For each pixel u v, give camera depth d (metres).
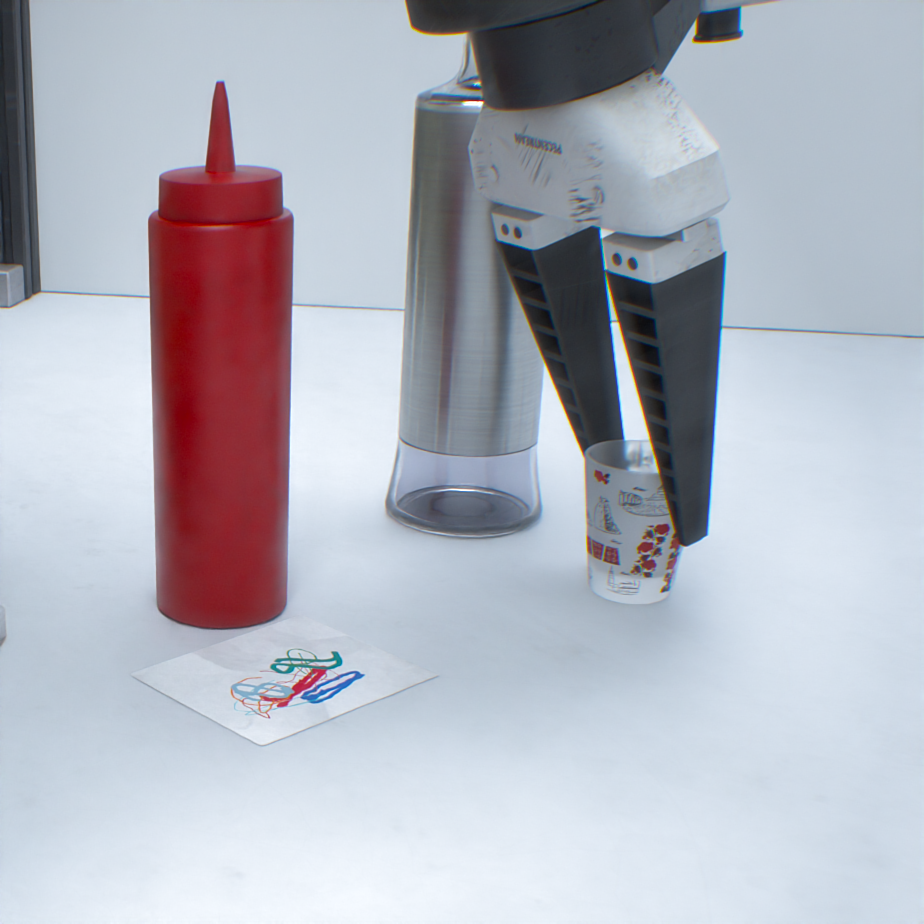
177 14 1.134
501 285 0.694
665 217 0.544
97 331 1.125
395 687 0.596
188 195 0.586
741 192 1.060
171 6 1.133
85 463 0.852
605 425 0.669
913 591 0.670
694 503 0.629
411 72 1.098
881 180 1.030
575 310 0.645
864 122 1.021
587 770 0.537
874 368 0.991
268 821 0.511
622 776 0.532
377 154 1.126
